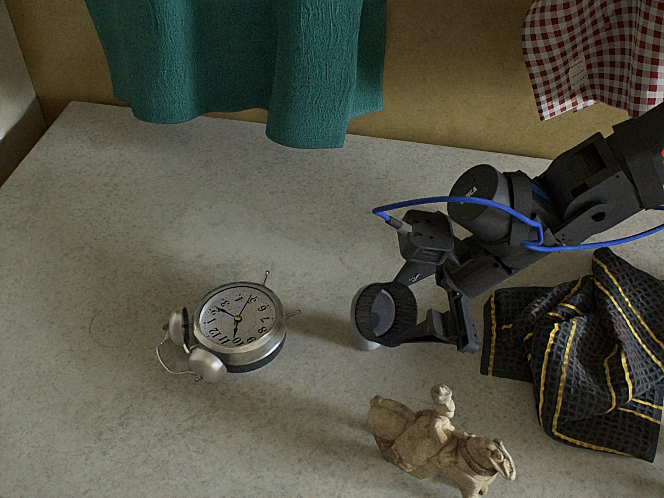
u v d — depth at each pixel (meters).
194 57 1.025
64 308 0.922
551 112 0.952
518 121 1.110
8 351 0.875
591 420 0.789
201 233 1.015
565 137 1.111
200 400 0.825
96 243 1.004
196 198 1.066
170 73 1.014
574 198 0.658
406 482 0.752
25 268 0.972
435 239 0.708
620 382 0.796
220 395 0.829
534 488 0.745
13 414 0.813
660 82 0.822
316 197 1.065
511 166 1.109
